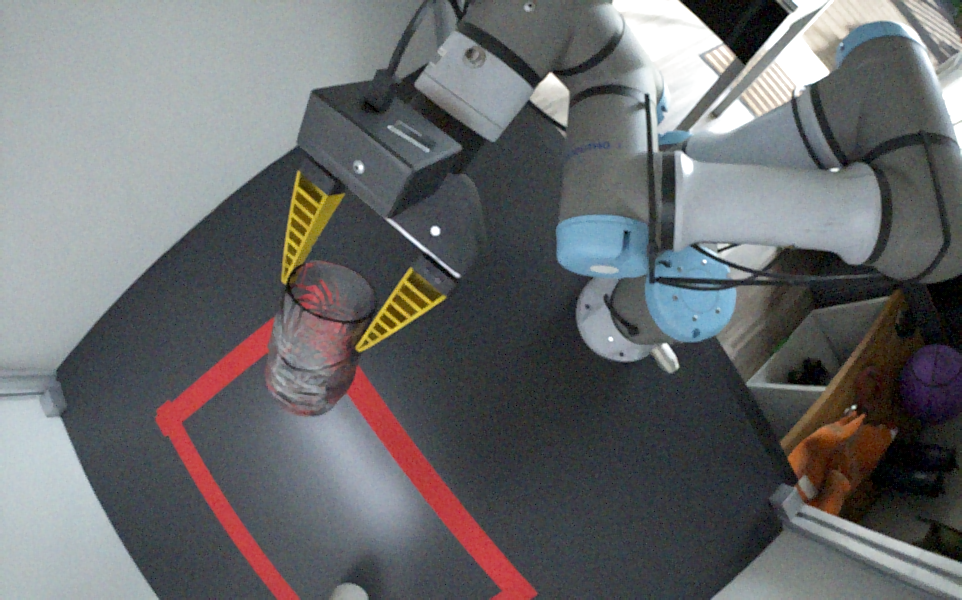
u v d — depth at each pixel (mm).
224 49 337
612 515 503
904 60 140
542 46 194
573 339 532
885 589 270
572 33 196
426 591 485
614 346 479
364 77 527
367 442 511
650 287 343
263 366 520
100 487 486
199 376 516
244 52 359
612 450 514
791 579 405
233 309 529
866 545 327
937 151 130
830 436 705
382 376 522
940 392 598
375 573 487
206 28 299
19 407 414
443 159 181
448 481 506
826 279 216
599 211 218
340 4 384
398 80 164
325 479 503
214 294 531
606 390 524
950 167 126
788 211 182
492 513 502
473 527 499
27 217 287
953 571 189
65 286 411
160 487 492
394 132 169
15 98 189
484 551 494
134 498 487
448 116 215
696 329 333
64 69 214
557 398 522
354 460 507
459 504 502
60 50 197
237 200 550
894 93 148
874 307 924
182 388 513
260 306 530
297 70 436
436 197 243
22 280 334
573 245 226
